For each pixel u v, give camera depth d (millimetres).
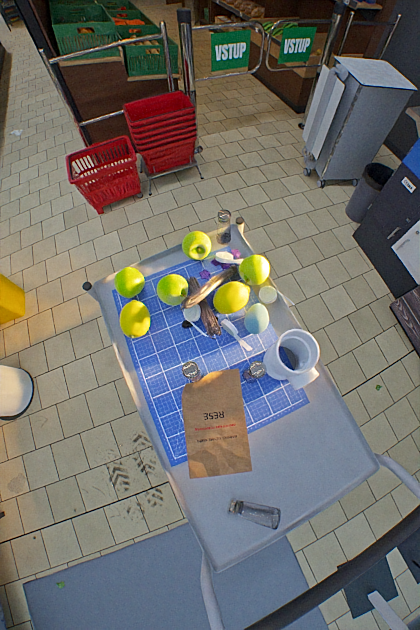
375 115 1395
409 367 1466
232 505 455
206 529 463
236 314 639
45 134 2302
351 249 1782
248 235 1795
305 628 948
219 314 638
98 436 1294
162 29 1210
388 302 1631
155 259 694
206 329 574
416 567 1040
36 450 1243
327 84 1346
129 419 1336
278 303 655
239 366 593
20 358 1435
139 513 1155
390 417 1354
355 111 1361
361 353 1498
